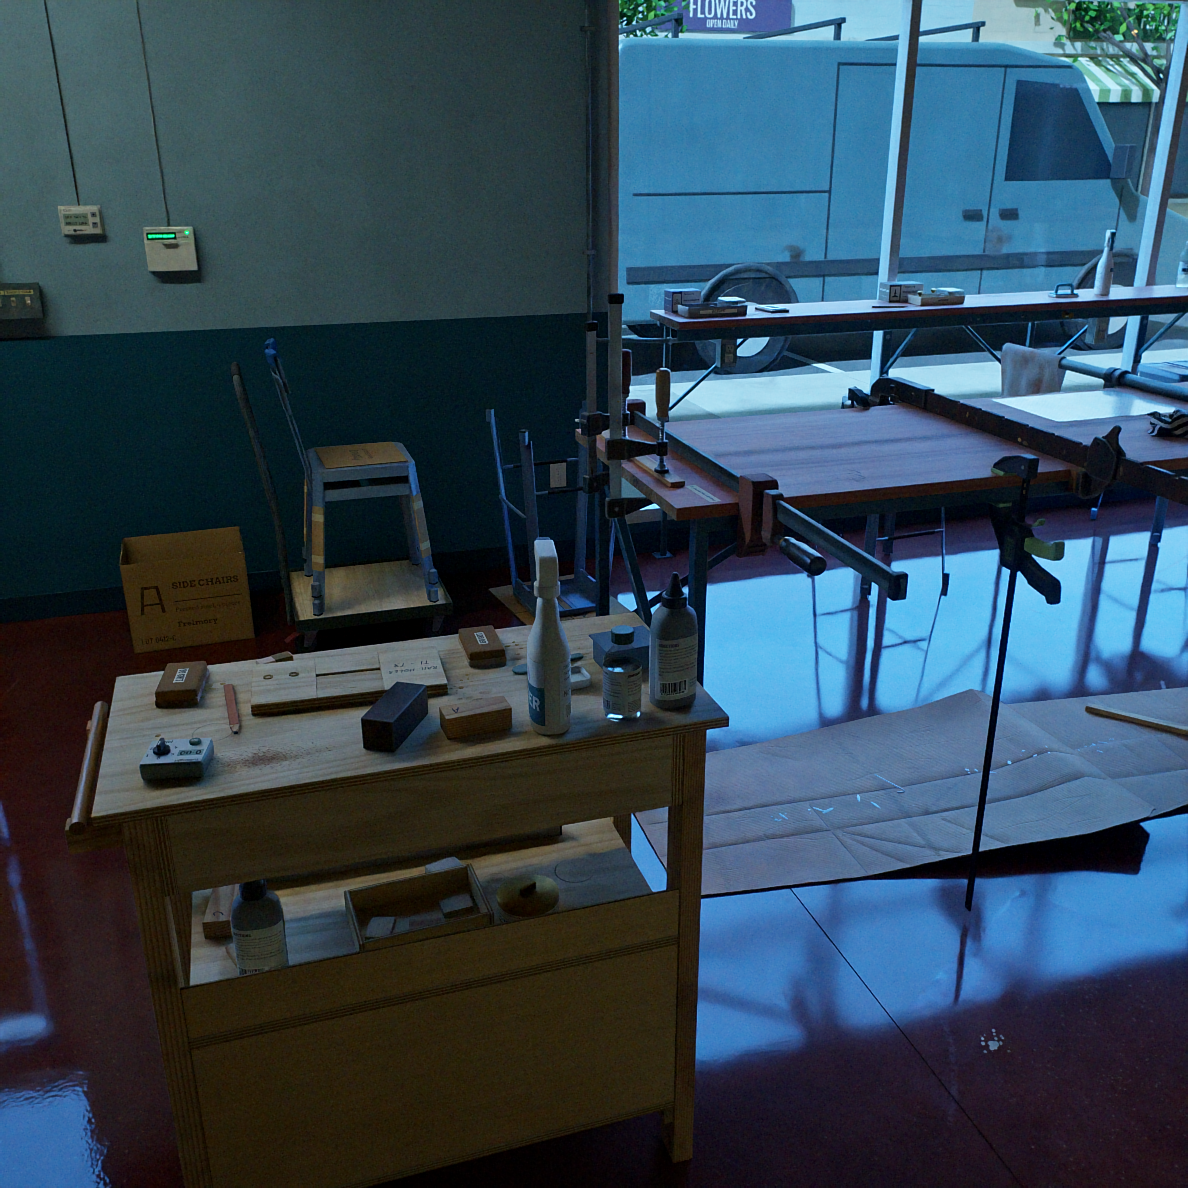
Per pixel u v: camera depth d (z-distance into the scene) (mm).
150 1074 2268
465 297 4510
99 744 1727
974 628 4331
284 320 4334
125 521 4413
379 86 4155
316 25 4027
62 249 4029
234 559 4136
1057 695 3806
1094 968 2551
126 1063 2295
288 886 2008
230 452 4442
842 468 2434
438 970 1760
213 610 4174
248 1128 1754
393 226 4336
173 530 4480
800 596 4641
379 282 4391
